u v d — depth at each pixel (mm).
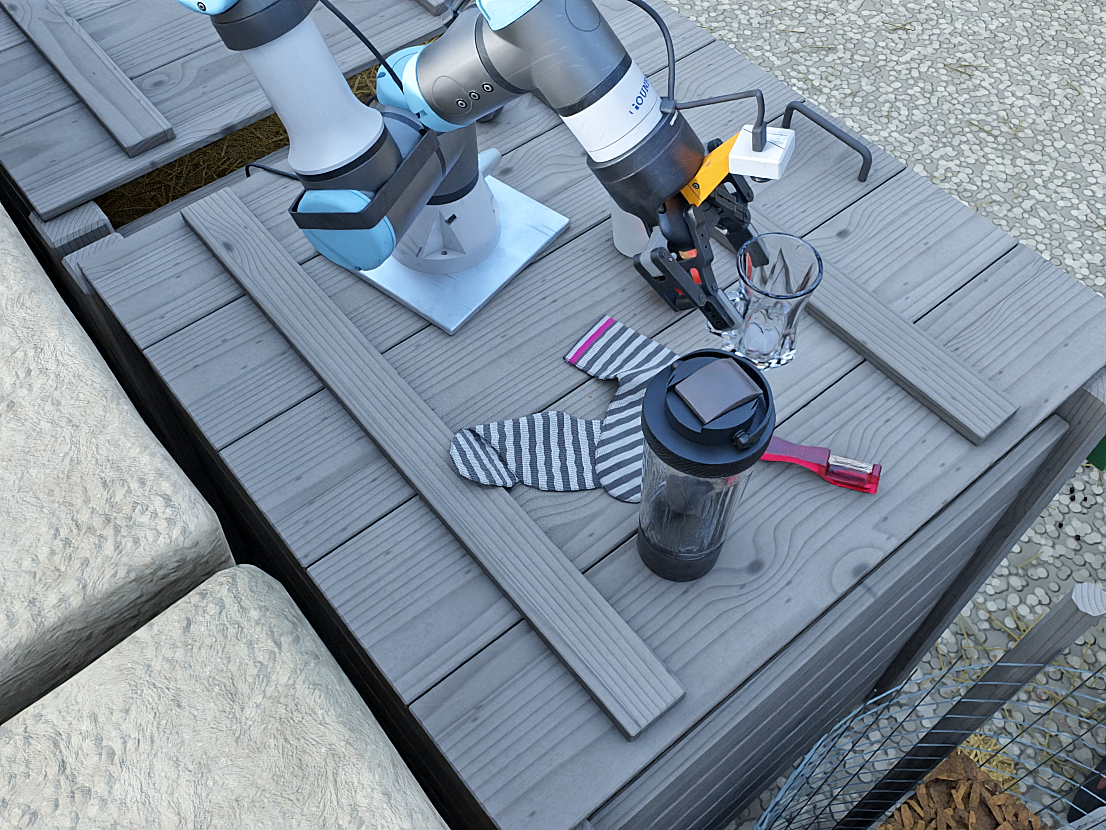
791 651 921
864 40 2825
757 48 2804
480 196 1045
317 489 935
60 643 394
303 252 1106
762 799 1661
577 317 1053
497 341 1035
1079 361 1020
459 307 1047
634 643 831
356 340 1012
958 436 969
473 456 928
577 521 916
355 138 847
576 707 819
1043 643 926
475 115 743
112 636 415
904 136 2595
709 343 1033
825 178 1173
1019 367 1016
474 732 807
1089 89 2700
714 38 1325
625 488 929
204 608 386
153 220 1234
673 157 704
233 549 1593
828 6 2916
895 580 964
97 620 400
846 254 1104
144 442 433
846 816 1546
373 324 1048
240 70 1286
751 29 2854
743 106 1246
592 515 920
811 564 892
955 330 1043
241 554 1617
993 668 1034
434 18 1349
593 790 782
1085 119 2631
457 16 761
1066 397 997
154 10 1359
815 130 1221
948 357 1000
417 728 988
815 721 1405
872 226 1129
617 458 943
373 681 1095
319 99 821
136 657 376
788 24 2868
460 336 1039
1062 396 996
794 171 1179
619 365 1008
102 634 409
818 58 2780
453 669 839
